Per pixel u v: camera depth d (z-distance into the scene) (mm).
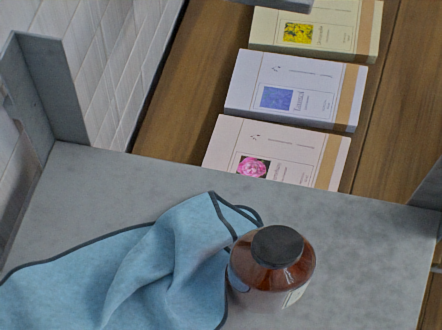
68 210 846
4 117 791
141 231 835
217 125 1379
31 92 759
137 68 1309
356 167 1389
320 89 1407
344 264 829
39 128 814
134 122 1415
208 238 791
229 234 793
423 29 1491
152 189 856
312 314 810
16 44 686
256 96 1400
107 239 834
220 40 1475
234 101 1396
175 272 790
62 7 863
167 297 807
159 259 803
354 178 1382
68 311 792
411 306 814
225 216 841
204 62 1458
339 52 1437
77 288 811
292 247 685
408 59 1467
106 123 1212
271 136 1372
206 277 820
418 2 1513
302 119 1392
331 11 1466
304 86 1409
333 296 817
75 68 977
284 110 1391
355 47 1439
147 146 1395
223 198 854
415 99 1437
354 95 1404
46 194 852
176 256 790
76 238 835
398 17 1500
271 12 1464
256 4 918
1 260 910
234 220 838
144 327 800
